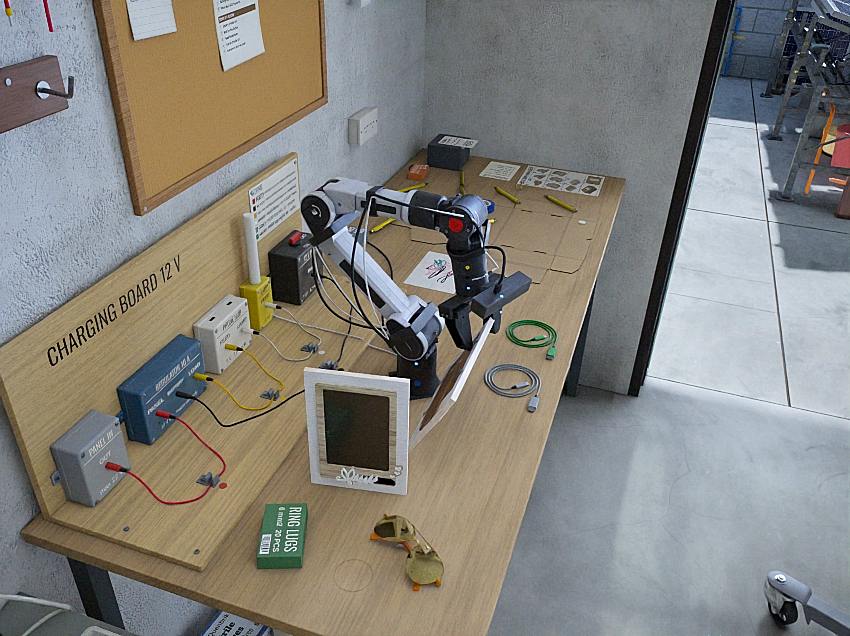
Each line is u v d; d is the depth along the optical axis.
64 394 1.075
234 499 1.138
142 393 1.179
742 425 2.659
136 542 1.063
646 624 1.957
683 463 2.482
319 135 1.784
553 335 1.569
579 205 2.163
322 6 1.634
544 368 1.474
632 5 2.119
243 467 1.197
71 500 1.119
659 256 2.471
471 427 1.316
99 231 1.132
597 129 2.328
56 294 1.074
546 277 1.790
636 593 2.038
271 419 1.299
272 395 1.352
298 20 1.556
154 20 1.134
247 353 1.386
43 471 1.065
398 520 1.105
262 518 1.123
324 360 1.452
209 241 1.353
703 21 2.080
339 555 1.069
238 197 1.417
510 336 1.567
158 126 1.197
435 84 2.427
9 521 1.076
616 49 2.192
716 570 2.113
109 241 1.158
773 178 4.742
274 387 1.375
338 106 1.853
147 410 1.200
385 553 1.075
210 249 1.361
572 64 2.254
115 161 1.135
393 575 1.043
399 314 1.306
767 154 5.126
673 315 3.283
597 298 2.626
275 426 1.283
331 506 1.148
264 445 1.242
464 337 1.230
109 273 1.173
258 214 1.499
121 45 1.082
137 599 1.438
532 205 2.145
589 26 2.184
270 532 1.068
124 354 1.186
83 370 1.103
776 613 1.954
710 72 2.140
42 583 1.170
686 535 2.219
